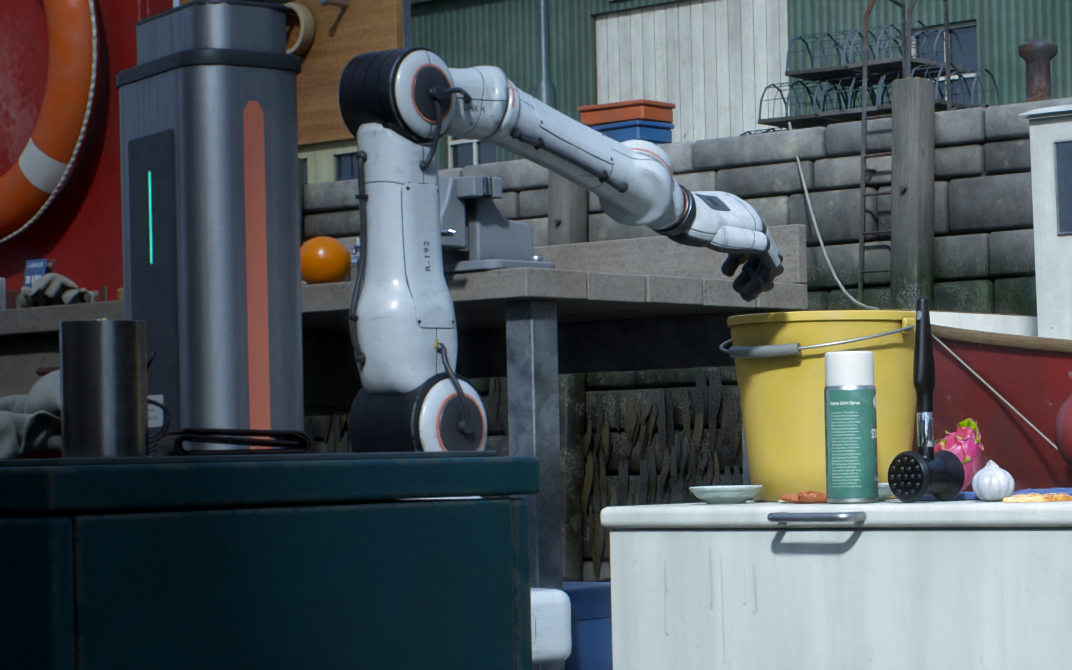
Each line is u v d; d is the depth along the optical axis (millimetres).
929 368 3275
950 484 3287
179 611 1422
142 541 1404
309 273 3779
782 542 3312
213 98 2600
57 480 1362
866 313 3477
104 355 1483
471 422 2818
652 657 3438
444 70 2830
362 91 2793
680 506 3405
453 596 1587
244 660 1457
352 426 2820
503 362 4272
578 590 3743
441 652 1578
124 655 1393
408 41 4467
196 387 2601
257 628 1465
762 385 3508
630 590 3460
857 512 3211
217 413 2597
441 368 2820
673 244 4111
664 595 3426
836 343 3454
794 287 3959
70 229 4902
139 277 2696
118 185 4820
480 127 2912
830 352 3307
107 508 1388
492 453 1644
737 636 3355
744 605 3348
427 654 1569
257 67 2624
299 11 4540
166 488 1417
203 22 2620
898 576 3208
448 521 1585
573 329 4182
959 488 3294
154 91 2664
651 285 3698
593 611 3762
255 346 2617
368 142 2801
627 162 3122
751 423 3539
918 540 3191
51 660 1359
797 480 3496
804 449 3488
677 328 4057
